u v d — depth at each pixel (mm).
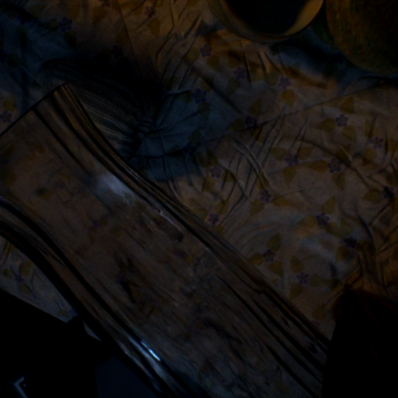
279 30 353
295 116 388
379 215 387
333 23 327
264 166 390
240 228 393
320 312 392
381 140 385
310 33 385
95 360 793
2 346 980
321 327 392
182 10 389
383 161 385
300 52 386
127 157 369
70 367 181
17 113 399
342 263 389
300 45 386
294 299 392
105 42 393
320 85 386
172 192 395
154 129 394
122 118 352
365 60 330
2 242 404
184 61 391
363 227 388
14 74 398
